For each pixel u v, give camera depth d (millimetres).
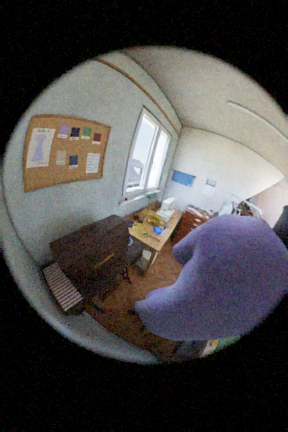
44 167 249
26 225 190
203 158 1605
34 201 243
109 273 500
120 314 553
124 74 209
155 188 1752
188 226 1715
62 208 452
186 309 120
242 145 1107
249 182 1248
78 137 357
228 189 1523
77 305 198
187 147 1683
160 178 1787
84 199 607
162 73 292
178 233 1851
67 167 389
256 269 55
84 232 421
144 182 1331
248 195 1318
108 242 489
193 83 353
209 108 696
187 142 1648
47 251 348
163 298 227
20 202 141
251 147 964
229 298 65
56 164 314
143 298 841
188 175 1792
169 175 2037
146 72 284
